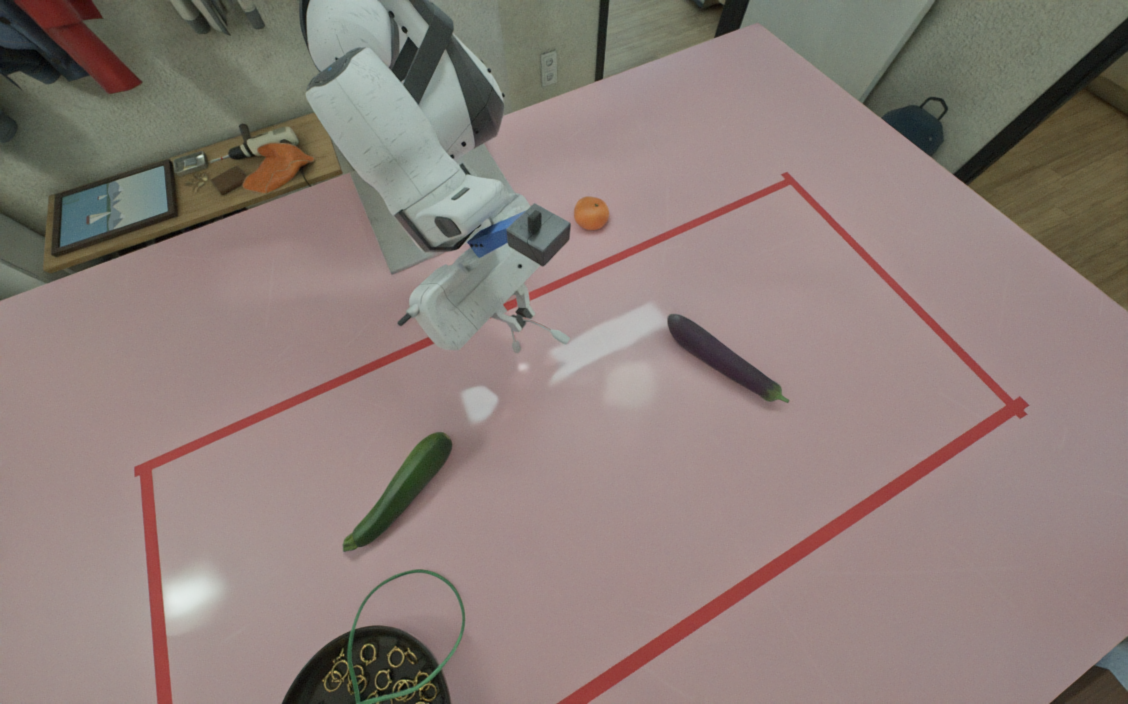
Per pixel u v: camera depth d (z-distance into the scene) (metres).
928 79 1.656
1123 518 0.576
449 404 0.668
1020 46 1.390
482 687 0.514
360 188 0.859
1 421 0.675
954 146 1.667
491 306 0.471
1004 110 1.490
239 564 0.578
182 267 0.797
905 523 0.580
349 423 0.659
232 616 0.552
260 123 1.629
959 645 0.520
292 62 1.510
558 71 2.008
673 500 0.600
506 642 0.533
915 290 0.736
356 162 0.379
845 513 0.587
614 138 0.917
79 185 1.536
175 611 0.556
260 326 0.738
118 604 0.561
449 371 0.693
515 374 0.687
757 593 0.549
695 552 0.571
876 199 0.826
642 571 0.563
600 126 0.934
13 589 0.572
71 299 0.772
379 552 0.580
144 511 0.610
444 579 0.560
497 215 0.482
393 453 0.638
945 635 0.525
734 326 0.715
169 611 0.556
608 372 0.685
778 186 0.846
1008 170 2.050
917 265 0.758
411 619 0.546
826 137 0.902
